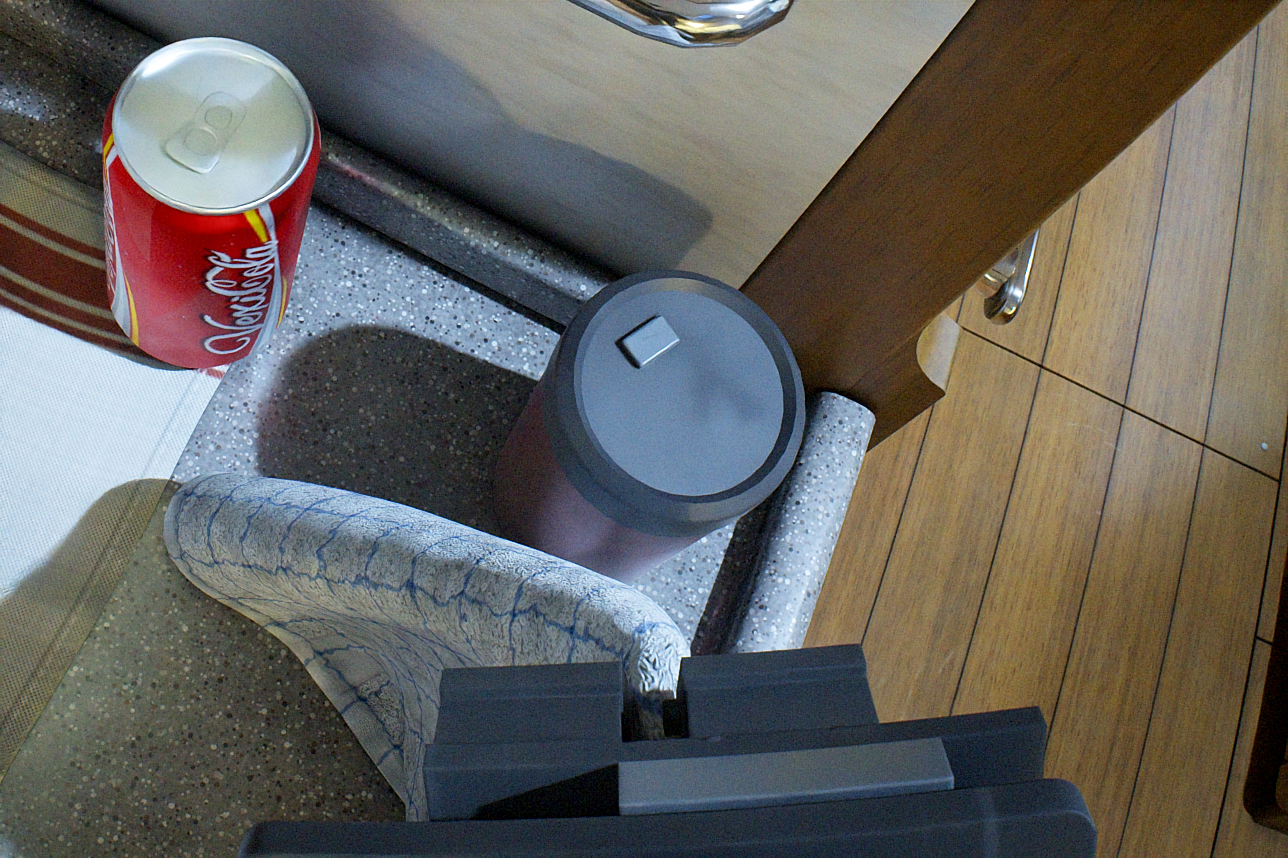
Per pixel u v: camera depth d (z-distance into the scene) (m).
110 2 0.544
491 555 0.327
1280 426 1.589
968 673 1.377
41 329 0.504
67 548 0.463
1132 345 1.621
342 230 0.547
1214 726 1.373
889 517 1.461
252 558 0.398
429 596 0.331
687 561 0.496
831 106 0.402
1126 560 1.469
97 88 0.562
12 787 0.419
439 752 0.170
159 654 0.450
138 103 0.431
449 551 0.336
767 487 0.395
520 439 0.453
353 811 0.433
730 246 0.479
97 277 0.519
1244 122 1.839
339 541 0.369
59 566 0.459
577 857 0.150
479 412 0.516
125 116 0.428
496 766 0.166
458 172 0.522
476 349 0.529
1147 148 1.786
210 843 0.420
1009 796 0.147
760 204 0.453
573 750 0.168
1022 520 1.480
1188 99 1.844
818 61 0.390
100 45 0.537
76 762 0.427
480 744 0.171
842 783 0.155
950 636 1.397
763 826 0.150
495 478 0.496
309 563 0.374
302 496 0.406
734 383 0.412
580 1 0.321
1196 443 1.561
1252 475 1.548
